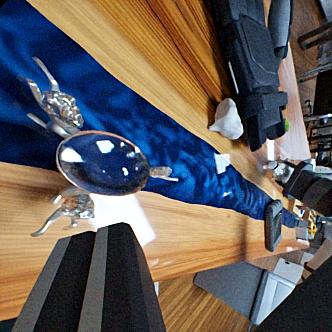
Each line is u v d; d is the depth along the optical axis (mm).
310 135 4320
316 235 5554
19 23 129
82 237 51
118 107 186
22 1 127
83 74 162
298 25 2422
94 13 163
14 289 148
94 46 166
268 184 596
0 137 131
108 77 177
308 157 1121
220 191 358
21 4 127
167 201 251
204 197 318
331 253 357
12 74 131
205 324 1656
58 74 150
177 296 1275
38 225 152
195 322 1516
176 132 247
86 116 167
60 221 162
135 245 50
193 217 301
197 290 1465
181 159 261
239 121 300
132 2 186
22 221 145
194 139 277
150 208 230
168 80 228
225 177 366
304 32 2664
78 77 160
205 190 317
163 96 225
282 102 365
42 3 137
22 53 133
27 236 148
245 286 1161
